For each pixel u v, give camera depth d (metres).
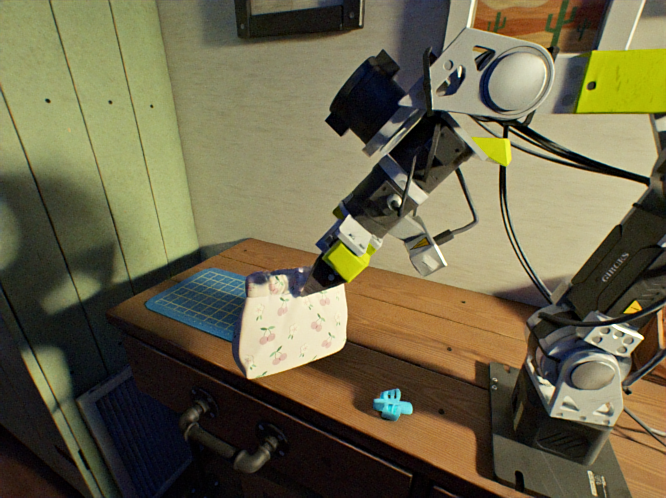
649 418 0.410
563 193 0.553
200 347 0.508
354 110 0.259
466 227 0.294
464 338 0.544
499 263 0.644
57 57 0.629
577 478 0.332
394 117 0.248
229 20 0.710
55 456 0.922
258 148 0.802
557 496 0.316
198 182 0.942
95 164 0.727
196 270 0.740
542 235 0.591
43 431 0.867
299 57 0.671
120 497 0.970
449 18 0.518
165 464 1.050
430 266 0.279
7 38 0.562
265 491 0.781
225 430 0.537
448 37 0.528
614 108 0.221
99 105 0.711
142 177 0.831
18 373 0.745
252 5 0.665
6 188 0.600
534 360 0.349
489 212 0.617
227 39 0.729
